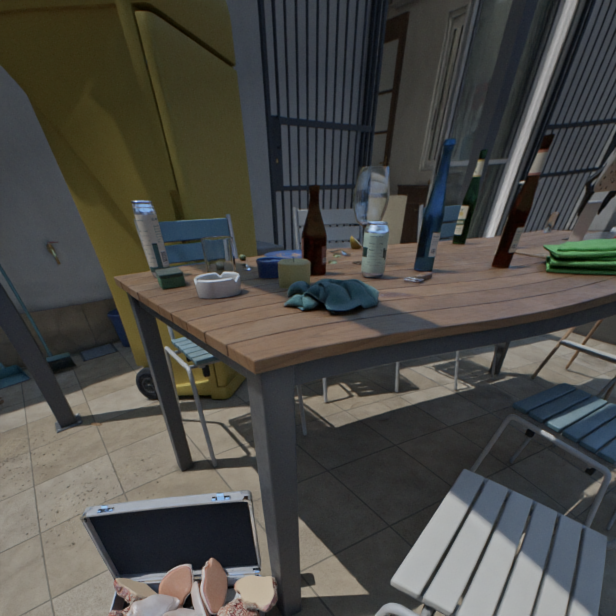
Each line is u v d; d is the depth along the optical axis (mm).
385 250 784
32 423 1888
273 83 2235
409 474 1495
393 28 4739
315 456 1564
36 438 1777
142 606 931
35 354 1511
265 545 1257
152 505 856
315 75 2320
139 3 942
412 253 1153
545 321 778
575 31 3047
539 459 1613
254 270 912
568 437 940
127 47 991
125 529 917
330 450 1592
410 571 619
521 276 926
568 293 798
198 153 1185
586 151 3928
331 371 575
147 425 1777
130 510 845
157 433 1720
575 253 914
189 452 1464
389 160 5390
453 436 1694
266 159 2422
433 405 1888
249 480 1467
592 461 889
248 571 1054
